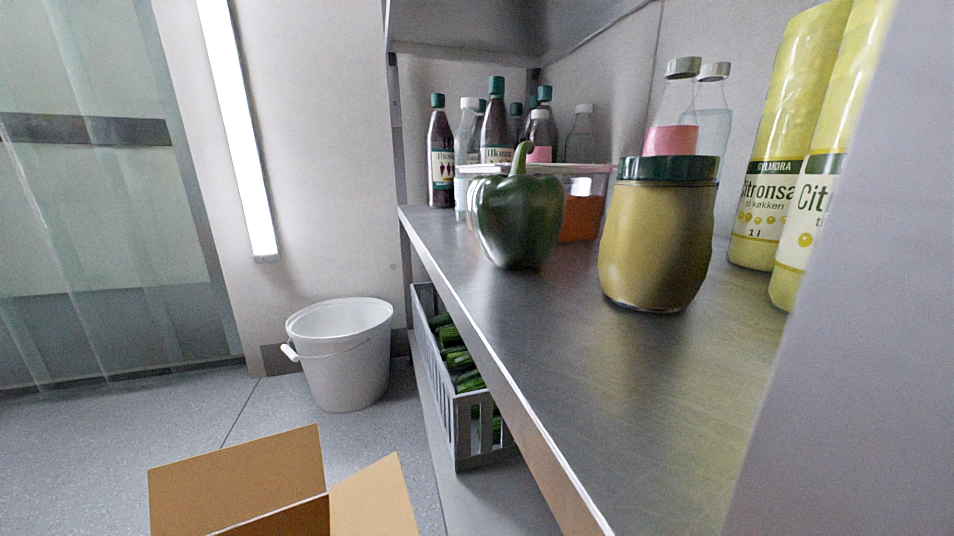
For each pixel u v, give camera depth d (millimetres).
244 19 813
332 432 864
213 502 460
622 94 693
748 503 52
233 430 869
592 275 314
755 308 239
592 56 773
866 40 177
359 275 1088
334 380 881
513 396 154
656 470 108
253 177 881
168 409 945
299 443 512
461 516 515
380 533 434
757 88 451
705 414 133
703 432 124
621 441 120
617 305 243
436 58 894
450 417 563
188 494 452
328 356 826
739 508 54
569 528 112
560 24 751
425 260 438
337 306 1066
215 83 818
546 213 287
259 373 1087
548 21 737
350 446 820
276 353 1080
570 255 391
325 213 1000
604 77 740
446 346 957
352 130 955
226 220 930
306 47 866
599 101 764
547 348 183
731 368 165
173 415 921
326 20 861
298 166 942
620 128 707
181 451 803
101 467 759
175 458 783
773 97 298
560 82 911
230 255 959
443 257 379
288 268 1016
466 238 489
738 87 474
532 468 139
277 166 927
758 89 450
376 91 943
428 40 846
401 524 438
